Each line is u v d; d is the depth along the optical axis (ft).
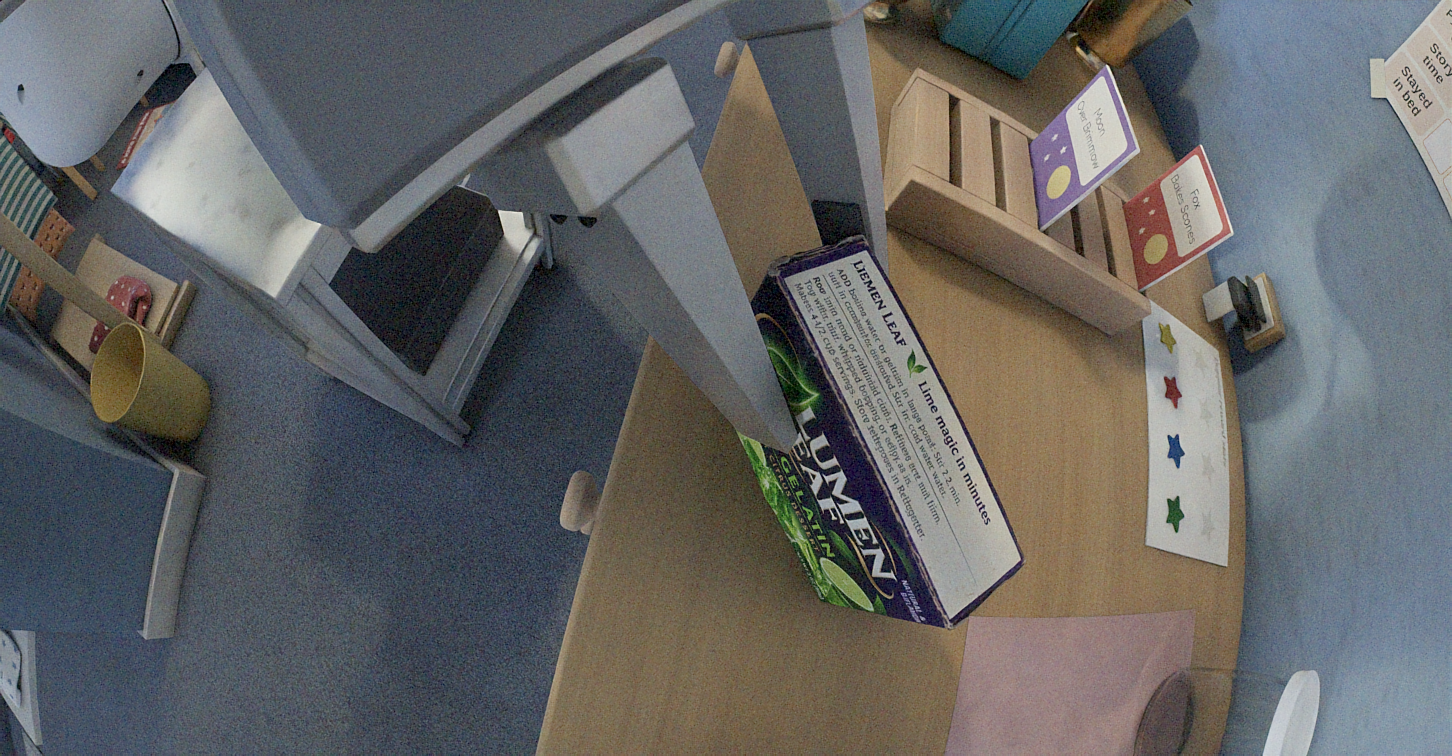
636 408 0.549
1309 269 0.668
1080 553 0.591
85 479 1.235
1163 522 0.637
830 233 0.419
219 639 1.943
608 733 0.419
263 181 1.068
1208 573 0.628
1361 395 0.485
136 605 1.526
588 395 3.104
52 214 1.641
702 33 4.553
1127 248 0.705
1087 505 0.621
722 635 0.480
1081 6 0.755
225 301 2.720
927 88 0.716
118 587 1.394
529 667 2.452
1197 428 0.732
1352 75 0.470
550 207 0.202
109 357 1.761
